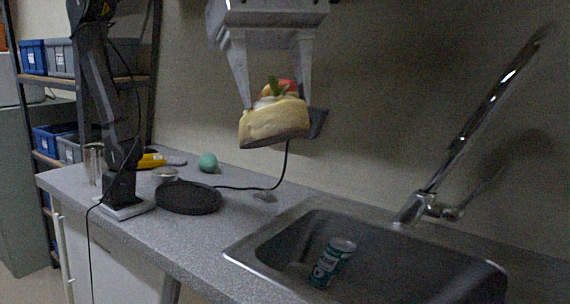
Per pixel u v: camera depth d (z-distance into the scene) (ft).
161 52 3.383
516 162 1.749
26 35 5.582
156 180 2.764
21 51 3.817
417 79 1.927
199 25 2.915
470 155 1.878
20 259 5.882
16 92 4.444
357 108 2.221
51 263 6.334
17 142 4.675
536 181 1.720
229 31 1.078
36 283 5.999
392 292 2.167
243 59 1.082
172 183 2.645
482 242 1.897
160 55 3.410
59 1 4.440
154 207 2.353
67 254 3.854
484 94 1.743
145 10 3.330
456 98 1.832
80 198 2.533
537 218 1.770
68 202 2.643
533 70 1.588
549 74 1.556
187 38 3.067
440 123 1.924
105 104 1.935
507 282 1.592
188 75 3.228
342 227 2.278
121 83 3.286
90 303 3.619
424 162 2.054
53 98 5.265
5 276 6.194
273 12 1.046
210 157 2.922
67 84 3.181
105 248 2.694
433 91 1.894
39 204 5.425
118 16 3.668
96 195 2.582
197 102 3.272
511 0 1.558
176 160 3.254
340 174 2.475
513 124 1.705
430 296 2.004
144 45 3.531
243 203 2.423
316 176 2.624
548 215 1.734
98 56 1.868
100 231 2.638
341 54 2.172
